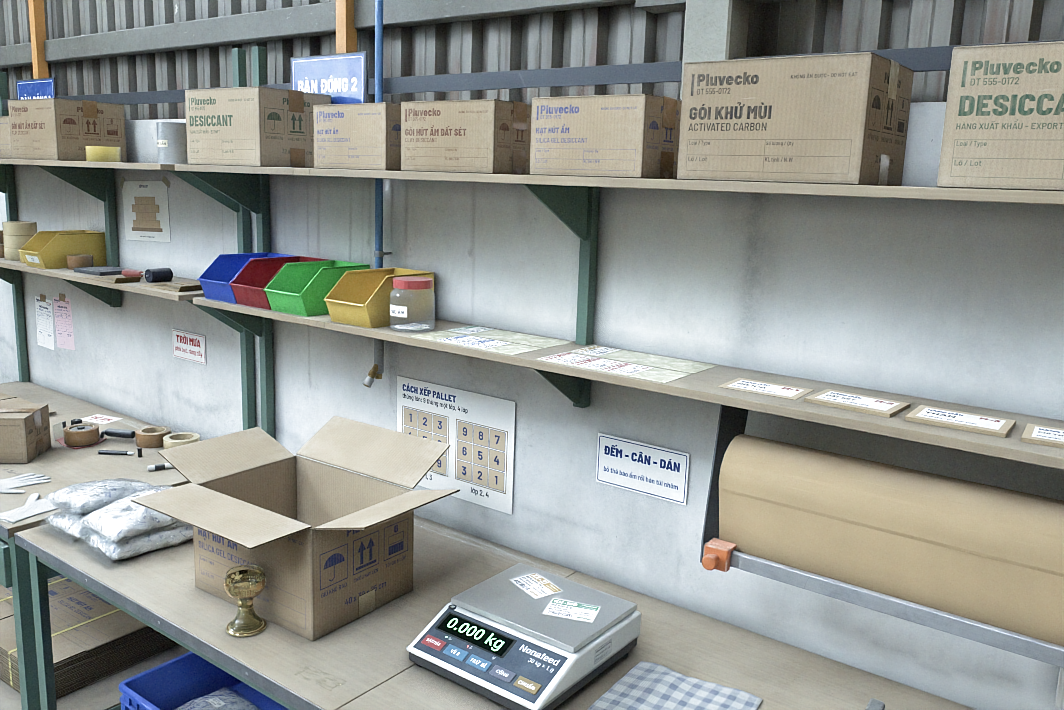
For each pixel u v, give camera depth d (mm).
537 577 1899
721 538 1740
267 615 1895
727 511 1711
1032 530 1394
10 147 3175
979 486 1487
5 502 2507
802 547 1635
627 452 2060
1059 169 1225
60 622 2911
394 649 1801
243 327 2847
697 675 1744
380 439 2187
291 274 2447
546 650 1642
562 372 1824
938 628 1492
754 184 1483
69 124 2945
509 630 1703
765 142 1471
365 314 2173
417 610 1966
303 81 2522
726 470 1692
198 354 3077
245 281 2513
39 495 2568
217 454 2130
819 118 1413
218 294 2543
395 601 2004
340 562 1851
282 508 2218
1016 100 1244
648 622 1948
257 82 2646
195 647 1829
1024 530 1400
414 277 2203
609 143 1651
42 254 3151
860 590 1566
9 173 3720
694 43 1770
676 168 1715
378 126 2003
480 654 1666
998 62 1250
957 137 1293
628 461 2062
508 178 1792
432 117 1906
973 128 1279
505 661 1639
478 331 2180
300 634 1838
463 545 2322
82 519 2199
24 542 2273
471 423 2345
